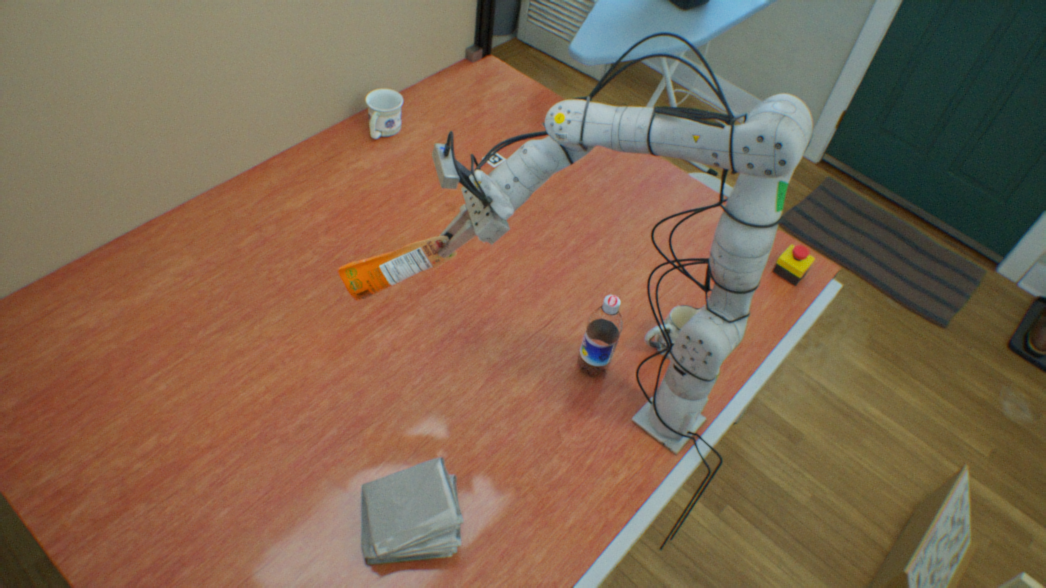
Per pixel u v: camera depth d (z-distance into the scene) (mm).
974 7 2695
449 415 1531
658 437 1541
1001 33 2683
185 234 1761
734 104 3598
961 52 2803
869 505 2348
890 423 2560
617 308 1483
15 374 1475
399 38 2079
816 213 3211
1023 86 2716
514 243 1863
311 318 1647
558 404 1577
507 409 1555
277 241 1779
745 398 1644
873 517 2322
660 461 1517
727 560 2181
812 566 2197
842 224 3190
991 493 2424
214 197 1849
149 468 1385
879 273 3019
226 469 1401
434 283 1751
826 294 1877
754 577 2157
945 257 3126
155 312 1610
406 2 2019
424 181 1971
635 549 2172
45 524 1296
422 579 1313
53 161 1503
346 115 2094
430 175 1988
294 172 1938
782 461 2416
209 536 1318
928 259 3111
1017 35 2642
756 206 1142
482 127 2143
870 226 3204
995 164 2925
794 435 2485
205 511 1345
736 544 2216
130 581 1253
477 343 1655
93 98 1493
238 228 1792
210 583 1267
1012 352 2836
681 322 1724
